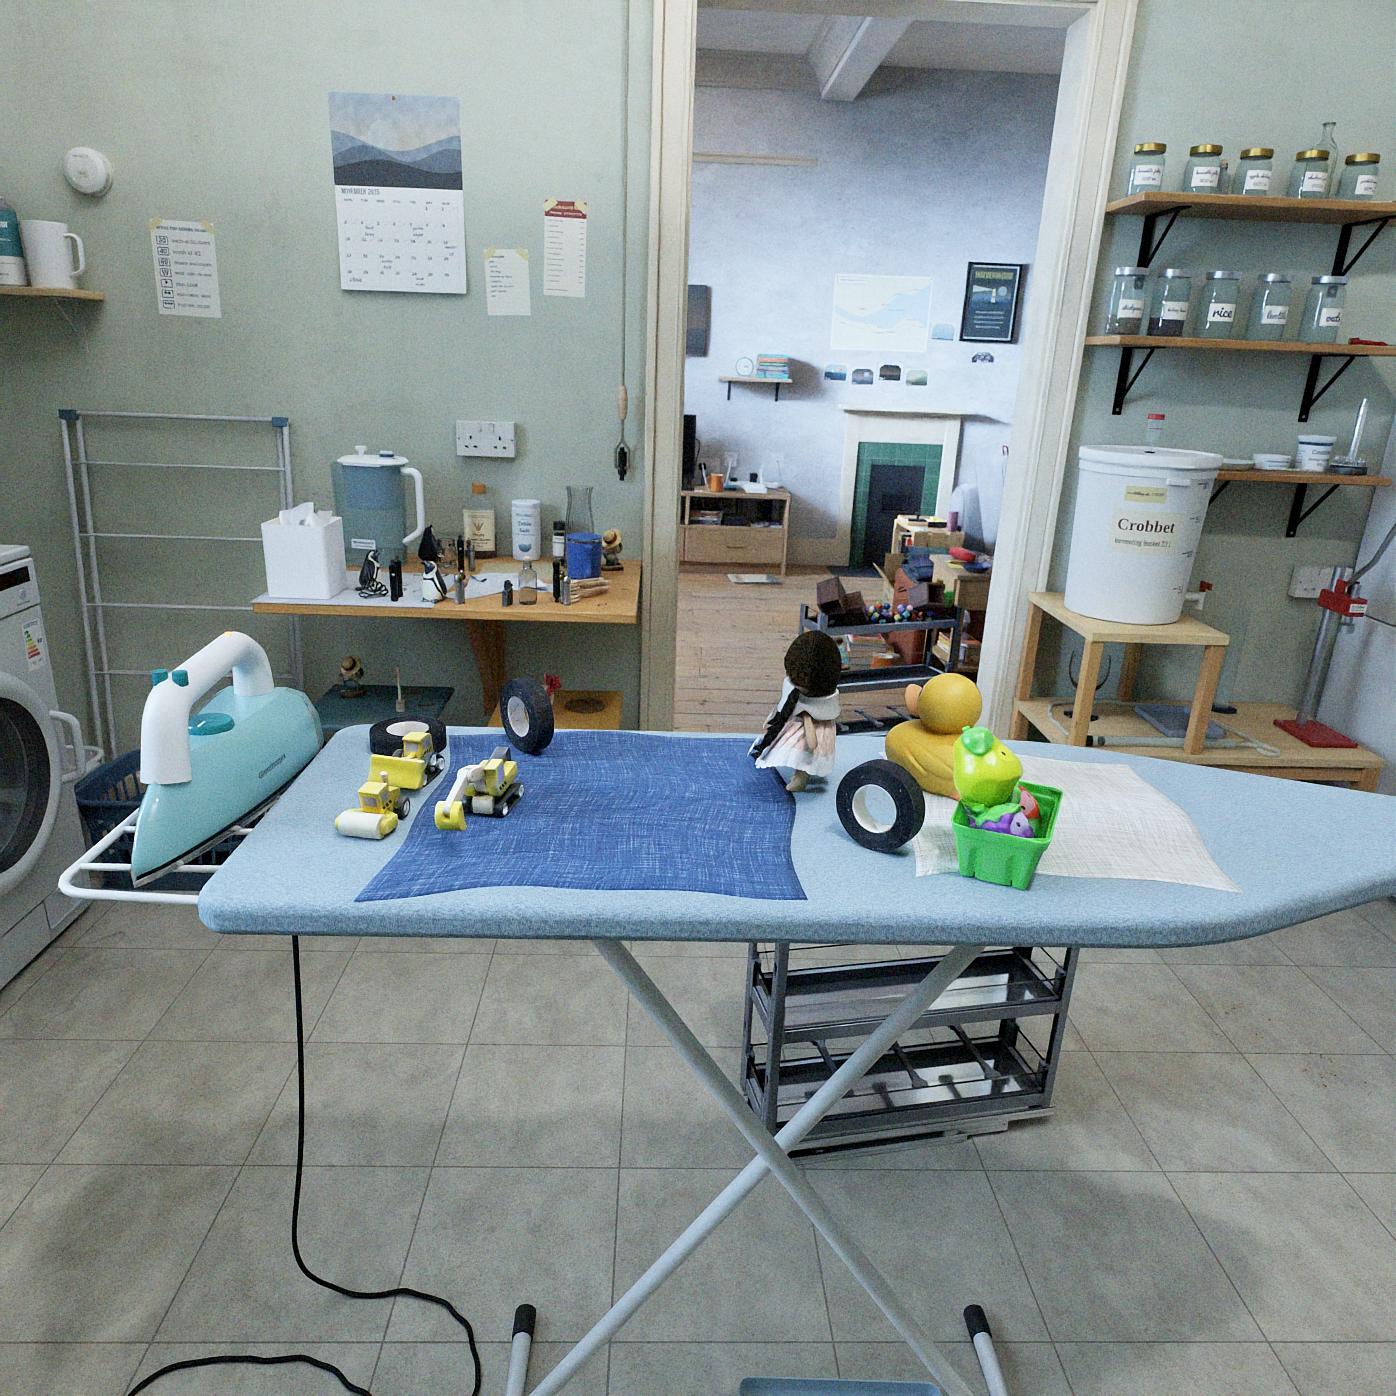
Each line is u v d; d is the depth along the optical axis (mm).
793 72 5557
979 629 4164
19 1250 1440
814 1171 1636
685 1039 946
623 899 741
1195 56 2293
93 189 2288
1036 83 5651
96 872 2459
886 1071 1793
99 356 2438
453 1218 1521
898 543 5203
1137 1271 1477
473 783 849
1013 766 783
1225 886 793
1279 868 827
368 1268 1433
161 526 2579
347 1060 1848
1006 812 771
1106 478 2300
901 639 4370
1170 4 2257
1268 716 2691
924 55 5383
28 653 2039
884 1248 1499
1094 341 2417
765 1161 1001
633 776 957
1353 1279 1478
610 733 1063
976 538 5173
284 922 720
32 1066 1802
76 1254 1437
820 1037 1575
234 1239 1471
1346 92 2327
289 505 2515
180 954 2146
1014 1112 1717
